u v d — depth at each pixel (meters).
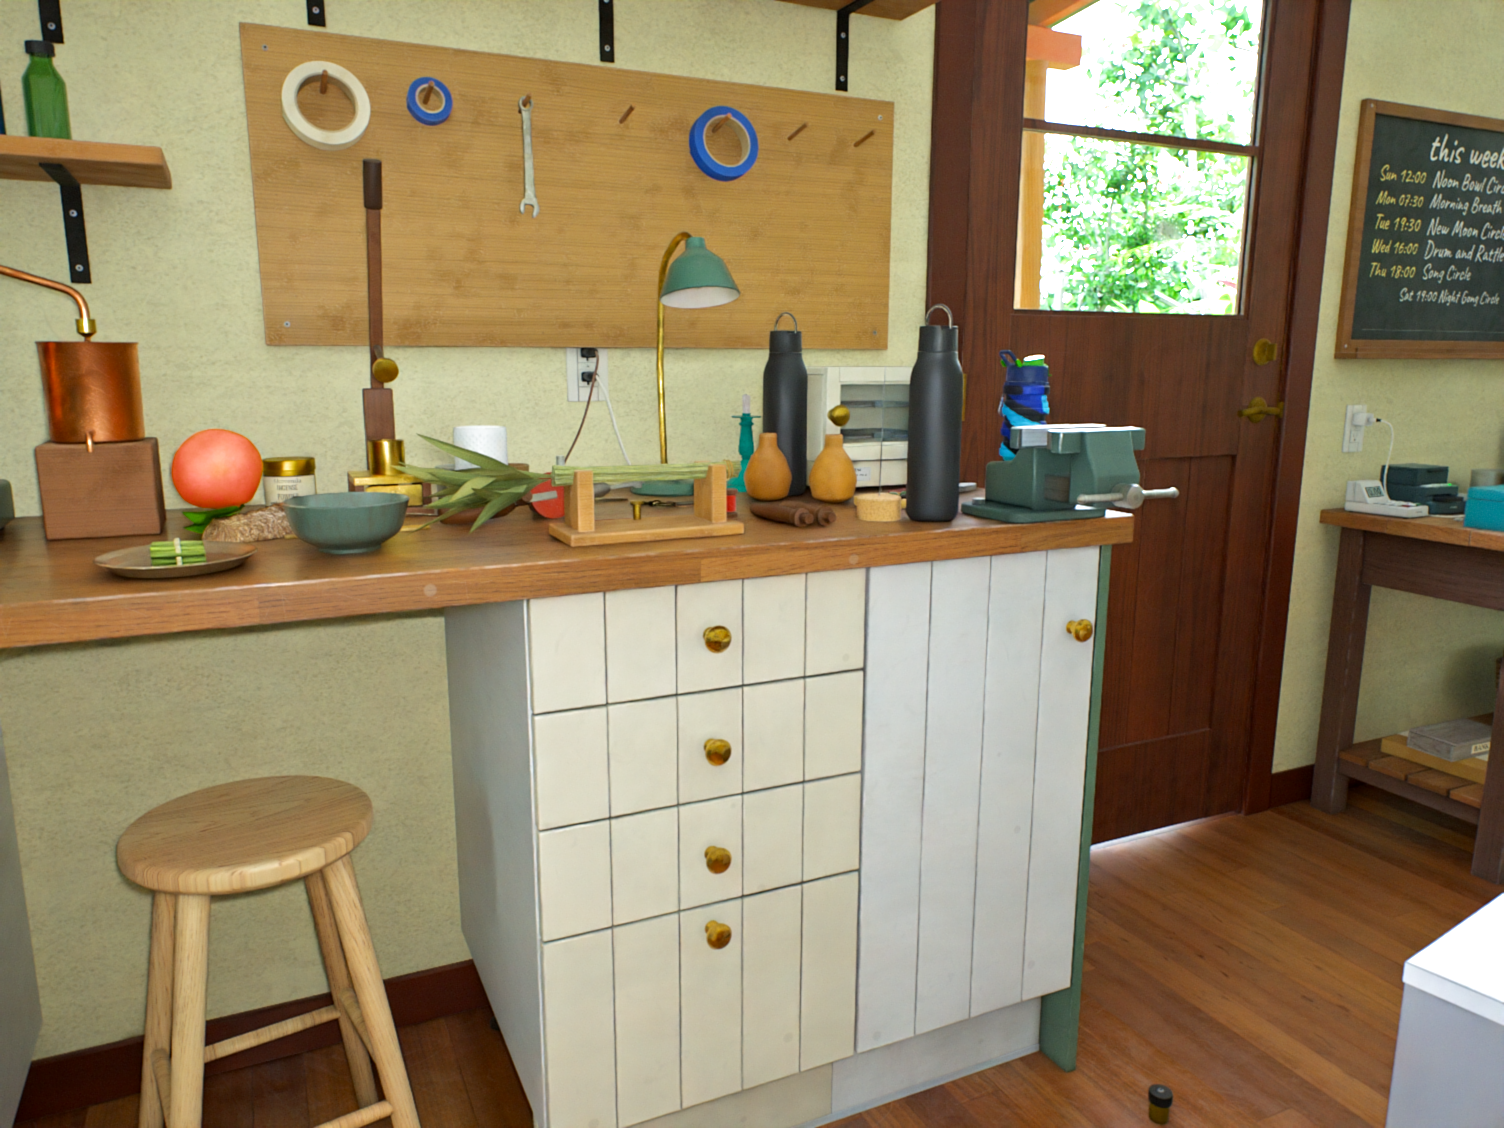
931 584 1.410
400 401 1.635
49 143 1.223
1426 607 2.836
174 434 1.512
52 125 1.390
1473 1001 0.929
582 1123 1.325
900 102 1.909
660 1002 1.342
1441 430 2.732
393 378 1.432
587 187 1.678
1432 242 2.569
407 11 1.544
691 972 1.354
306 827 1.282
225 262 1.502
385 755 1.720
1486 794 2.302
